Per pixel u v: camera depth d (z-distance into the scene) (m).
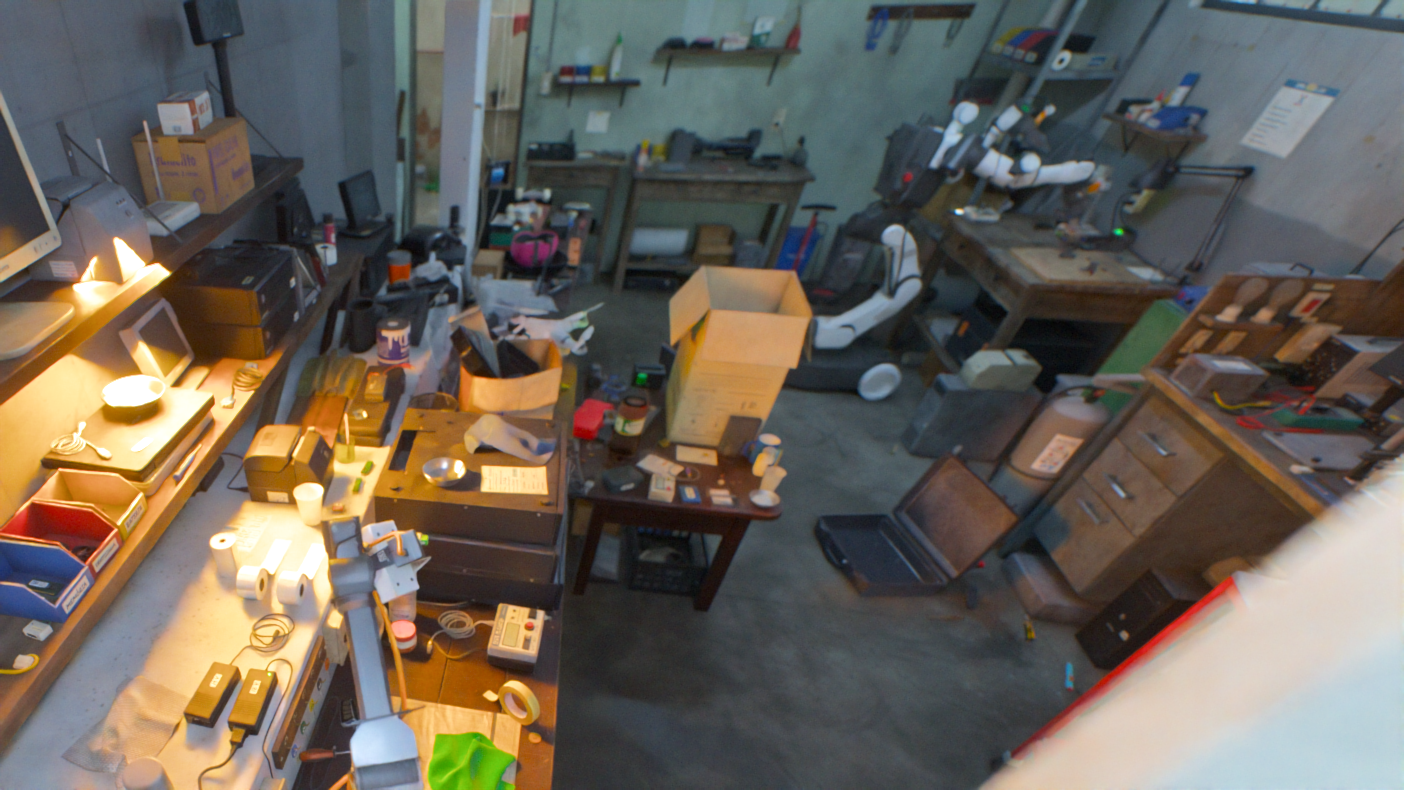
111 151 1.418
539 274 3.133
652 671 2.534
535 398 2.042
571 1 4.434
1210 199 2.903
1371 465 1.767
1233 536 2.238
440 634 1.564
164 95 1.570
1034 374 3.115
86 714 1.195
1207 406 2.121
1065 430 2.625
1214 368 2.115
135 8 1.425
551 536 1.438
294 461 1.522
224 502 1.640
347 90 3.144
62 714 1.196
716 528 2.461
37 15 1.176
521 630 1.479
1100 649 2.459
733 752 2.275
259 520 1.584
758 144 4.590
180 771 1.106
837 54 4.336
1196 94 3.044
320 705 1.448
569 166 4.784
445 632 1.568
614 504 2.390
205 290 1.626
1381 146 2.319
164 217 1.401
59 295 1.183
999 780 2.172
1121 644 2.381
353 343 2.186
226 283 1.633
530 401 2.046
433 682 1.464
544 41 4.607
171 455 1.370
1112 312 3.060
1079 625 2.634
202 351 1.751
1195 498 2.178
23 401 1.278
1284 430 2.001
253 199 1.637
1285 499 1.871
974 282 4.320
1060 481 2.654
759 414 2.464
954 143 3.141
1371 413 1.815
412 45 4.809
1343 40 2.485
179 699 1.211
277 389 1.977
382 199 3.599
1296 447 1.924
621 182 5.088
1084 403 2.601
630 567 2.851
